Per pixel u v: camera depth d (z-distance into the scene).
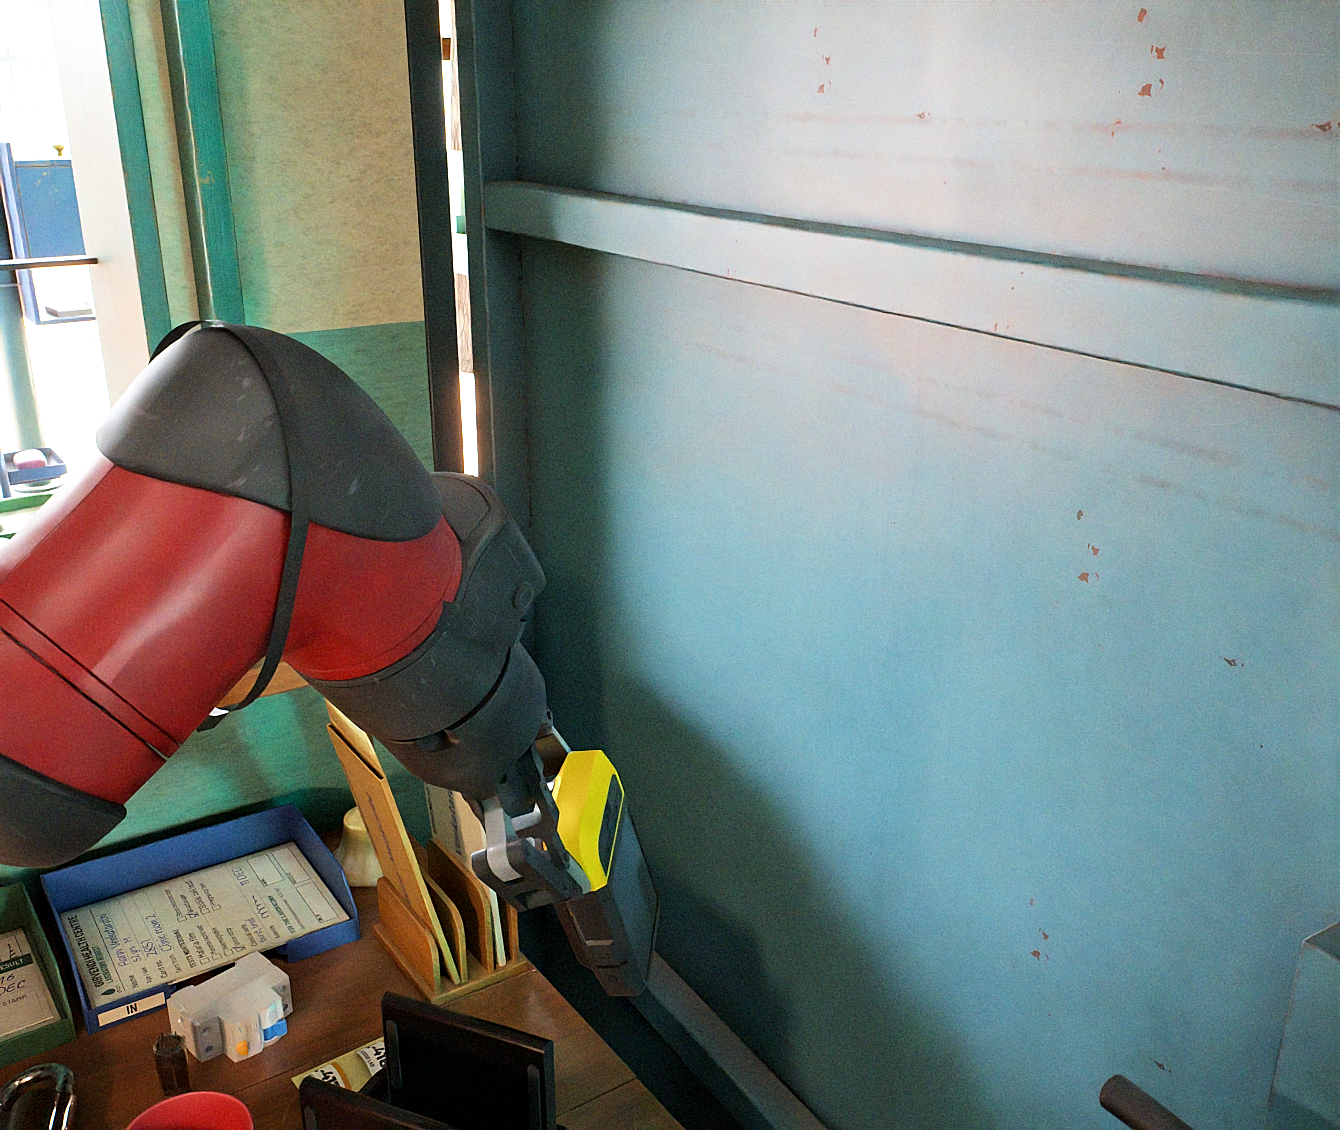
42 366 7.144
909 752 0.831
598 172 1.033
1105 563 0.664
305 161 1.103
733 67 0.855
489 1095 0.871
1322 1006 0.562
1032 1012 0.776
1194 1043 0.673
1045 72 0.639
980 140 0.683
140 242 1.043
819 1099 1.007
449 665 0.506
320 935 1.105
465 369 6.986
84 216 1.169
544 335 1.171
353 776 1.035
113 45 0.991
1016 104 0.658
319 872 1.194
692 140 0.912
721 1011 1.121
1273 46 0.537
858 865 0.903
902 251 0.700
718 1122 1.166
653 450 1.040
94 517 0.402
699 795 1.082
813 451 0.859
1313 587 0.567
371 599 0.460
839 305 0.808
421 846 1.267
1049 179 0.649
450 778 0.562
